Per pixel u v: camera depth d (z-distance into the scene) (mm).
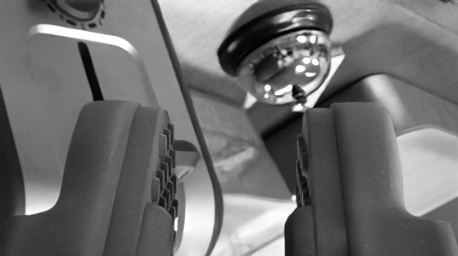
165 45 445
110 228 92
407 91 768
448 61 780
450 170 827
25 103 362
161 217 94
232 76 650
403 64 752
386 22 670
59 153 365
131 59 426
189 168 371
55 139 367
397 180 99
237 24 596
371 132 104
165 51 443
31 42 385
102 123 107
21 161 346
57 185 353
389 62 738
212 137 648
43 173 351
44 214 93
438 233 90
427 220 92
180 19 565
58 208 94
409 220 91
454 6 916
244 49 605
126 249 89
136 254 89
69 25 403
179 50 600
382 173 99
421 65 768
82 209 93
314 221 93
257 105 724
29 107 362
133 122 108
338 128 105
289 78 599
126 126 106
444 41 739
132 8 441
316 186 97
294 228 93
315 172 99
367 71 739
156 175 105
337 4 619
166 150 109
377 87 738
